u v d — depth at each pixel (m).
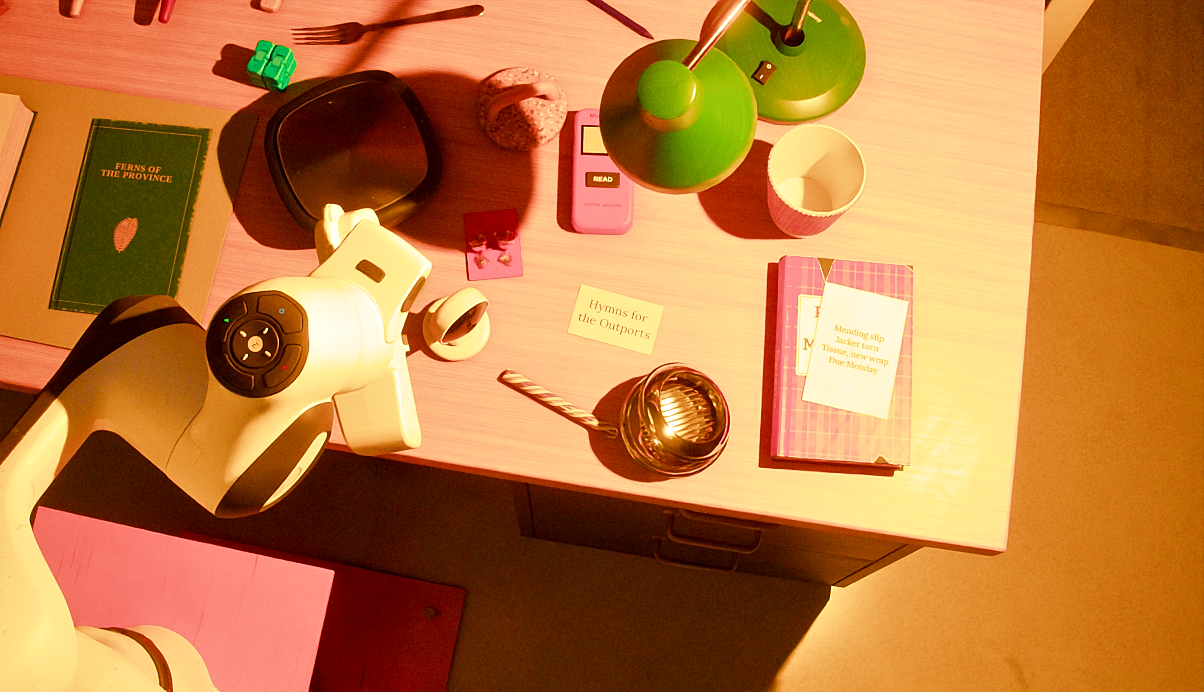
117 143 1.540
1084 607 2.306
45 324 1.482
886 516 1.443
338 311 0.950
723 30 1.203
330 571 1.486
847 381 1.449
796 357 1.456
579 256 1.517
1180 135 2.558
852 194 1.459
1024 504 2.355
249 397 0.904
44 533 1.490
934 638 2.289
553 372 1.480
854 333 1.463
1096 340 2.440
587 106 1.566
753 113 1.269
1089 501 2.358
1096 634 2.294
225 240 1.515
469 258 1.510
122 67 1.572
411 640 2.263
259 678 1.452
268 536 2.319
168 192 1.524
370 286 1.040
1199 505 2.358
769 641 2.285
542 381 1.477
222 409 0.918
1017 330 1.502
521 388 1.467
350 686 2.240
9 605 0.813
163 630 1.454
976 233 1.533
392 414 1.099
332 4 1.598
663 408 1.448
